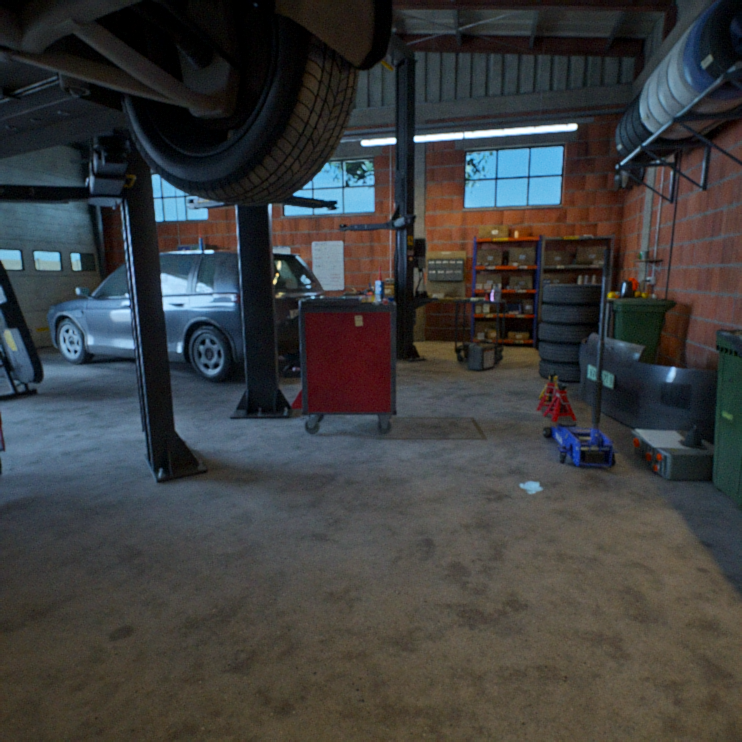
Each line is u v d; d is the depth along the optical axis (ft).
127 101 4.971
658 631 5.352
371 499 8.614
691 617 5.563
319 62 4.046
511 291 25.778
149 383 9.393
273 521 7.871
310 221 29.325
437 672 4.837
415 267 22.316
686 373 10.795
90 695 4.598
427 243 27.894
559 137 25.215
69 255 29.792
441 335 28.704
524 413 13.846
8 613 5.739
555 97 24.866
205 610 5.774
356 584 6.239
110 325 20.488
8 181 26.118
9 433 12.488
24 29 3.714
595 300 16.970
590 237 24.361
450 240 27.551
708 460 9.094
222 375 17.969
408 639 5.283
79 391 17.091
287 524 7.771
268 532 7.533
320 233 29.314
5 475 9.806
